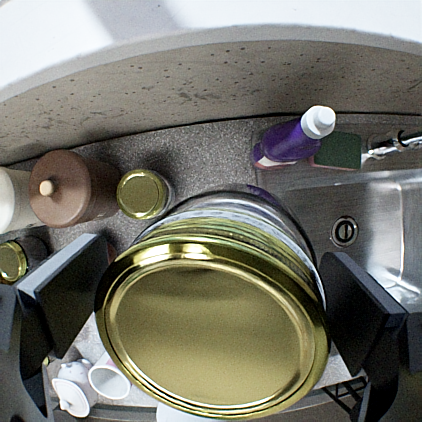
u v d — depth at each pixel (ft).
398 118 1.354
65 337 0.172
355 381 4.648
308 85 1.006
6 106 0.708
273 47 0.689
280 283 0.171
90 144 1.387
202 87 0.960
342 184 1.945
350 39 0.534
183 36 0.514
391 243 1.980
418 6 0.468
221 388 0.219
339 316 0.208
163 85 0.890
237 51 0.705
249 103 1.206
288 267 0.172
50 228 1.428
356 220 1.967
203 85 0.942
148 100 1.009
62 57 0.498
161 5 0.487
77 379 1.265
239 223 0.218
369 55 0.704
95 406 4.756
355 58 0.739
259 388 0.210
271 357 0.197
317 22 0.487
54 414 3.882
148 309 0.210
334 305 0.221
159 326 0.213
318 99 1.189
